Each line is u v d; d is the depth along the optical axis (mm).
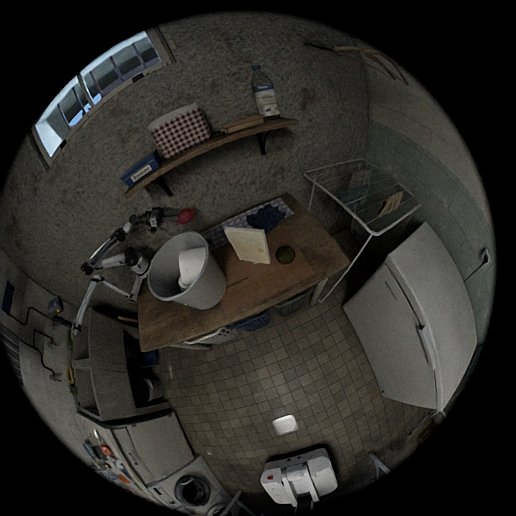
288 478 290
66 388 380
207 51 182
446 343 186
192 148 459
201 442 813
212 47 165
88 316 861
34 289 465
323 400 854
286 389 997
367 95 362
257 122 446
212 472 548
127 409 610
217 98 410
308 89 408
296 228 782
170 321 702
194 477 358
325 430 679
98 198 528
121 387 712
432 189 375
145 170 450
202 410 1021
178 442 692
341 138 682
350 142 709
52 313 244
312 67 277
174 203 762
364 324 870
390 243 1006
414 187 528
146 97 291
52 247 499
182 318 695
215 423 931
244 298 665
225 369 1203
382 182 812
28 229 273
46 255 490
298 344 1167
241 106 468
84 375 635
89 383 632
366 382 798
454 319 200
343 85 347
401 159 513
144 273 772
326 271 630
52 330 559
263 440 764
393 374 532
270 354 1186
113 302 1173
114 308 1247
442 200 322
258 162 733
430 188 389
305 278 637
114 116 284
